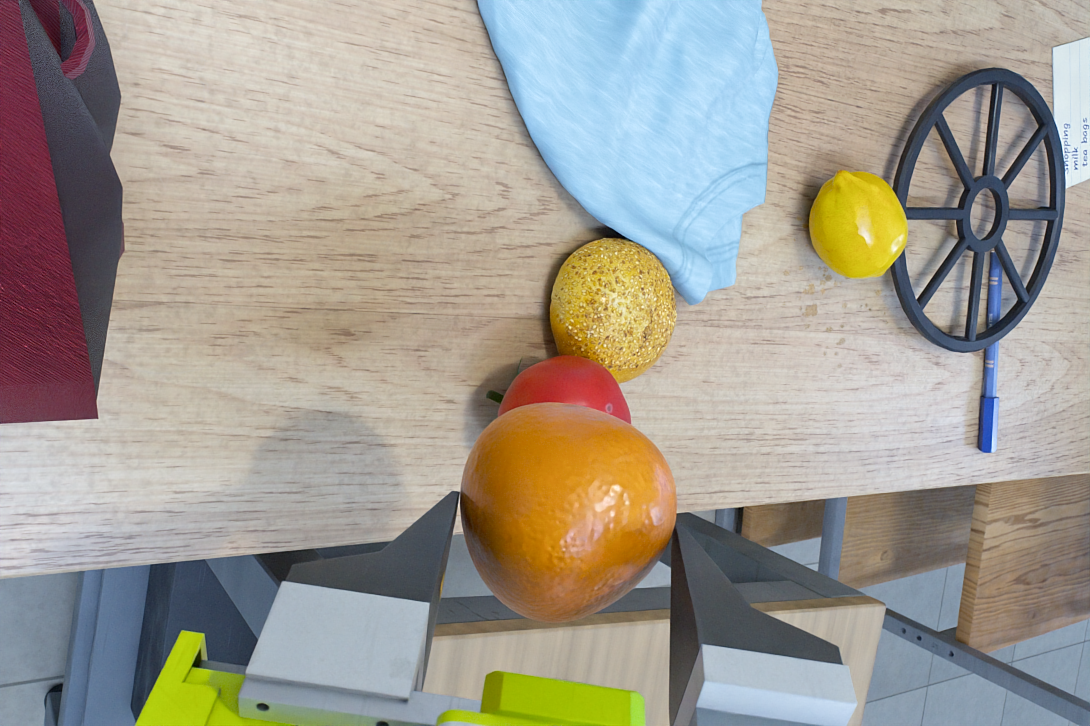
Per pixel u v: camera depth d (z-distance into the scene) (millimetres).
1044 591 1335
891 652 1980
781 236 556
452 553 1358
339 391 424
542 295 473
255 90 383
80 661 974
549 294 475
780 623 248
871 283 606
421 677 245
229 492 405
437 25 420
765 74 516
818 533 1689
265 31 381
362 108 408
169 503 392
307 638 220
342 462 430
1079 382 764
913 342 640
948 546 1577
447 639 439
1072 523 1346
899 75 588
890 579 1505
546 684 204
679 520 748
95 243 298
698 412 544
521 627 467
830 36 551
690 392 538
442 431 456
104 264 302
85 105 298
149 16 358
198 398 391
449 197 437
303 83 393
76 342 294
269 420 409
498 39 426
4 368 283
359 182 413
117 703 990
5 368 284
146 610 977
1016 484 1250
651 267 469
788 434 588
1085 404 774
